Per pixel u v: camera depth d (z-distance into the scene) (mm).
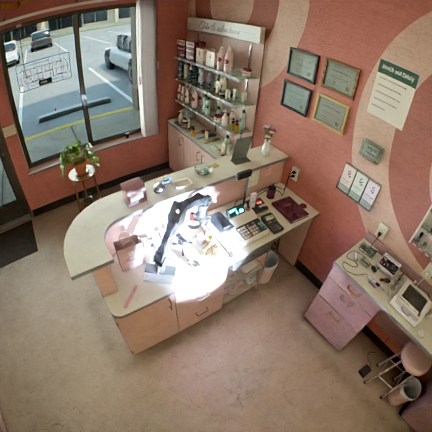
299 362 2079
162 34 2743
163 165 3958
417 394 1553
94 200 3153
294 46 1855
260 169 2310
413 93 1274
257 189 2455
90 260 1433
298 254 2719
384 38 1262
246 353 2137
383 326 1963
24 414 1472
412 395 1617
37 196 3008
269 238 2061
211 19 2394
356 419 1664
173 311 1880
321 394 1859
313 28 1643
